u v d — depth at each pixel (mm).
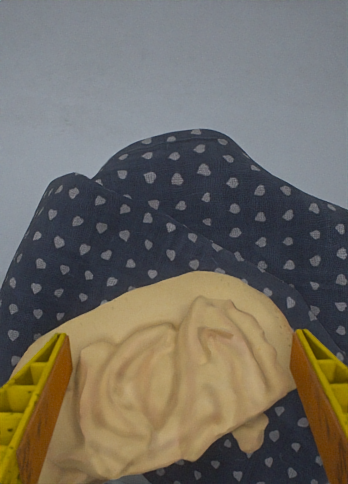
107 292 297
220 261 282
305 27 345
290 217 271
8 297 287
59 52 358
